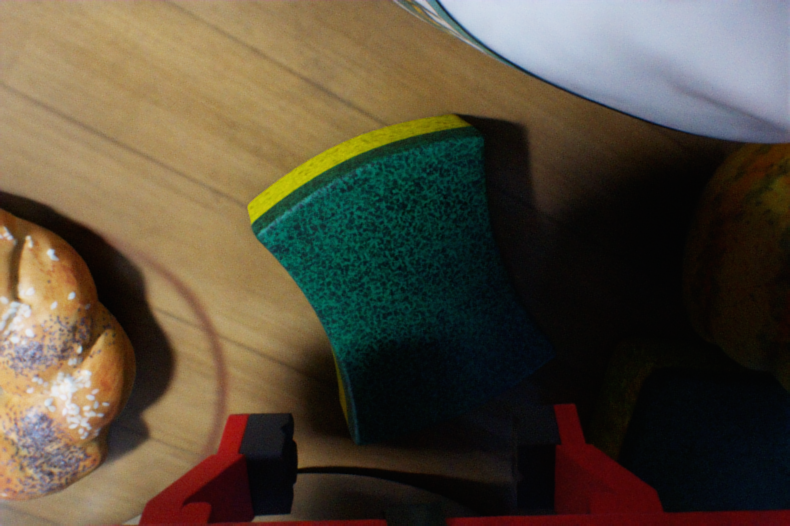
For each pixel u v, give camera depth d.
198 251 0.287
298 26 0.268
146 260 0.284
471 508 0.346
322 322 0.275
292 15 0.267
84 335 0.264
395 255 0.271
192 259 0.287
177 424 0.307
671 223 0.319
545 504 0.208
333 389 0.315
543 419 0.209
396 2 0.235
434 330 0.283
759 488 0.330
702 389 0.308
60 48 0.257
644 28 0.134
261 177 0.282
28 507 0.306
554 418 0.209
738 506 0.331
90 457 0.281
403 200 0.265
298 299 0.300
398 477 0.334
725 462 0.322
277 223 0.260
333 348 0.280
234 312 0.297
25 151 0.265
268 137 0.278
